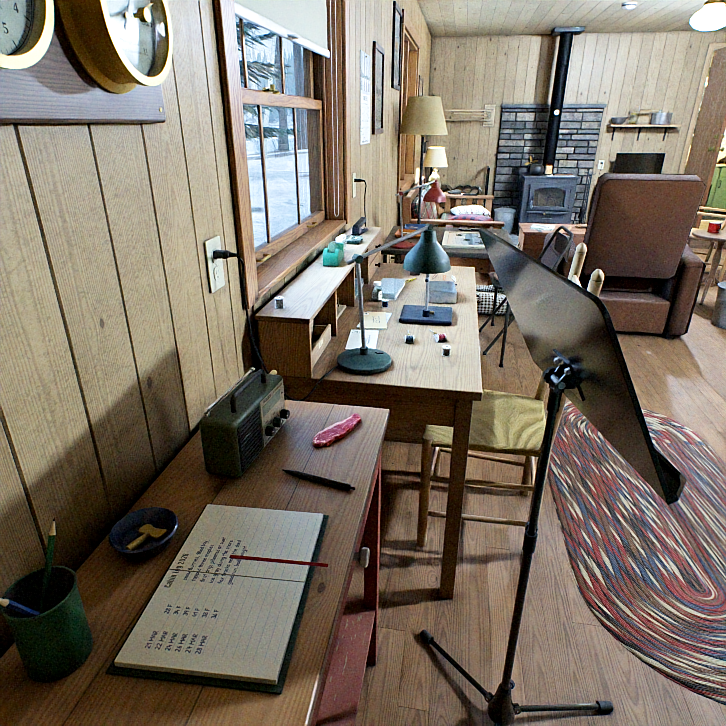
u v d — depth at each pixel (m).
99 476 0.831
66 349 0.739
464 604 1.669
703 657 1.506
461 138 7.386
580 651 1.525
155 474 0.994
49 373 0.711
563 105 6.946
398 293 2.082
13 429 0.659
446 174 7.611
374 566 1.327
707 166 6.360
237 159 1.210
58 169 0.700
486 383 3.077
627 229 3.435
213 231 1.156
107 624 0.678
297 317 1.355
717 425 2.668
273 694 0.597
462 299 2.055
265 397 1.004
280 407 1.080
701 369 3.271
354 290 1.941
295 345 1.385
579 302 0.686
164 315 0.984
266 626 0.663
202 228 1.105
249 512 0.854
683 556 1.853
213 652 0.630
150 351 0.947
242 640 0.645
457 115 7.278
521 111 7.092
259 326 1.380
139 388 0.926
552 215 6.836
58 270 0.713
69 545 0.776
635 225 3.412
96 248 0.784
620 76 6.786
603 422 0.879
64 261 0.722
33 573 0.622
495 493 2.167
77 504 0.786
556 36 6.727
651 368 3.280
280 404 1.078
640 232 3.433
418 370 1.466
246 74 1.569
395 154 4.172
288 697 0.594
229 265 1.251
